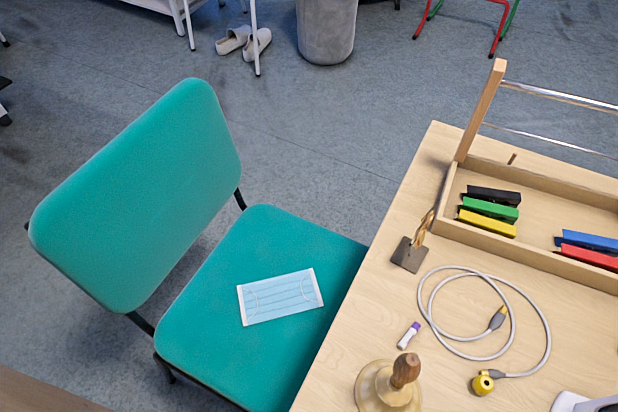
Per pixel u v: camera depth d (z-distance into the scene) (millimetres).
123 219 649
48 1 2536
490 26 2384
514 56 2198
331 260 914
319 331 815
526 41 2289
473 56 2196
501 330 535
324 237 957
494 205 619
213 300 855
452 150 737
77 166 1692
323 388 490
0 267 1404
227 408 1139
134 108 1919
